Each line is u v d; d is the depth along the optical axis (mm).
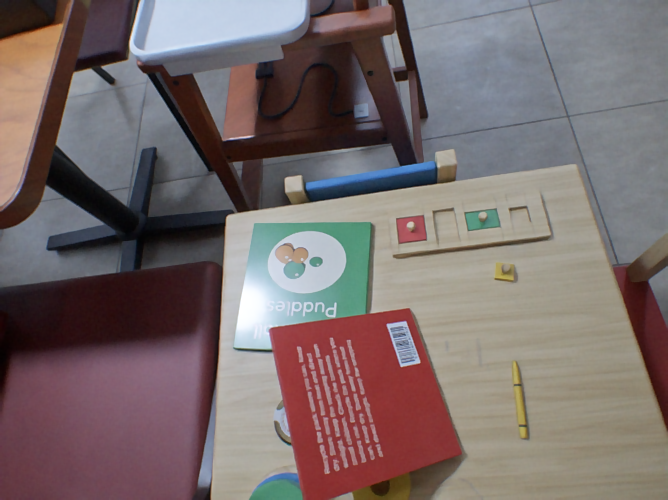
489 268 617
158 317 737
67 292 791
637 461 499
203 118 698
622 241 1090
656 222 1093
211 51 555
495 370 563
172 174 1445
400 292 627
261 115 788
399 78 1201
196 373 688
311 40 555
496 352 572
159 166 1469
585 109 1254
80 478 656
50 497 653
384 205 687
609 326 559
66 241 1367
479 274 616
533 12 1428
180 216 1313
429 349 589
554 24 1393
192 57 564
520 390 543
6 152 527
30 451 687
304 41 557
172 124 1533
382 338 566
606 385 534
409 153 786
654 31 1313
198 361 695
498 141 1266
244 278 683
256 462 574
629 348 545
